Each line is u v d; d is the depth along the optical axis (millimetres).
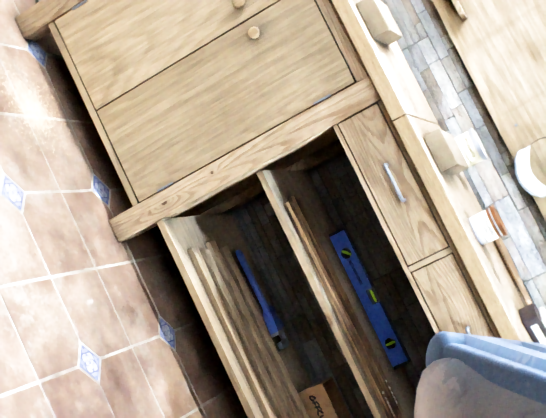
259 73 2562
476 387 68
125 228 2702
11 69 2628
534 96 2849
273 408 2731
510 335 2367
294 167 3031
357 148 2486
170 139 2652
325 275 2656
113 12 2690
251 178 2919
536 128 2851
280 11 2537
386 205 2469
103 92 2710
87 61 2722
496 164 2928
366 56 2450
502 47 2872
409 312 3031
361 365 2618
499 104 2882
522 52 2855
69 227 2510
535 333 2534
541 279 2902
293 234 2633
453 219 2399
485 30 2886
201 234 2871
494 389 67
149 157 2674
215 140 2610
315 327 3131
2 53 2625
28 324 2147
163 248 2965
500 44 2874
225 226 3080
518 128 2867
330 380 3034
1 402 1941
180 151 2644
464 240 2392
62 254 2416
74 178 2659
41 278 2283
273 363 2853
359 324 2729
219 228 3025
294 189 2848
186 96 2631
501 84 2878
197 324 2926
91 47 2716
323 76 2508
